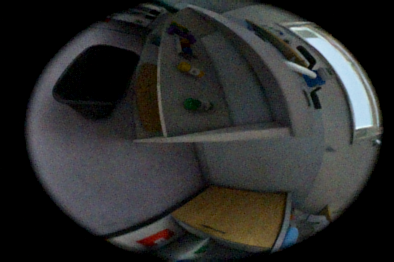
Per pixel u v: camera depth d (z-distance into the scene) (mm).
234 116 722
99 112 278
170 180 692
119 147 475
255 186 661
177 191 703
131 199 394
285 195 456
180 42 383
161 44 298
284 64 79
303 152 448
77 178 198
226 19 80
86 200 158
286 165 519
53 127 145
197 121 427
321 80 150
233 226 280
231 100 713
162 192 596
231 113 732
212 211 480
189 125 386
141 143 598
